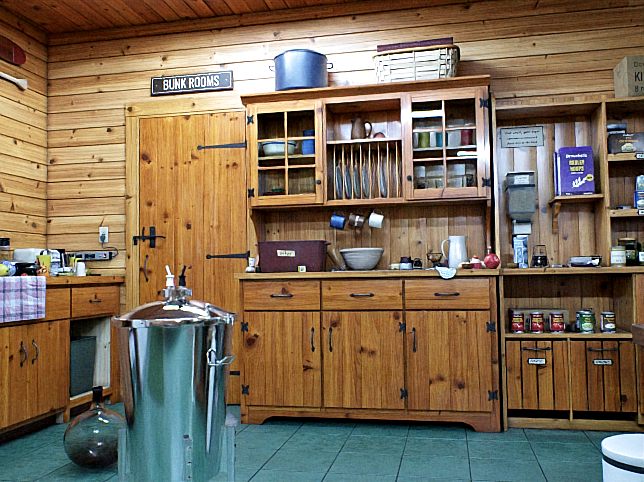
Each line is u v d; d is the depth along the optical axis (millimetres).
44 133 4518
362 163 4039
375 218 3719
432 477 2628
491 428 3338
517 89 3874
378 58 3749
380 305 3469
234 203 4204
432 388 3391
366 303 3486
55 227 4500
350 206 3903
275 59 3913
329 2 4100
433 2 3988
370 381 3462
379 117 4029
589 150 3563
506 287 3818
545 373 3341
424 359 3406
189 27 4333
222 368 1532
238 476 2684
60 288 3685
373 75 4066
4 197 4092
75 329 4326
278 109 3834
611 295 3693
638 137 3481
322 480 2618
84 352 4015
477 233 3869
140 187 4353
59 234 4497
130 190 4368
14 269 3529
